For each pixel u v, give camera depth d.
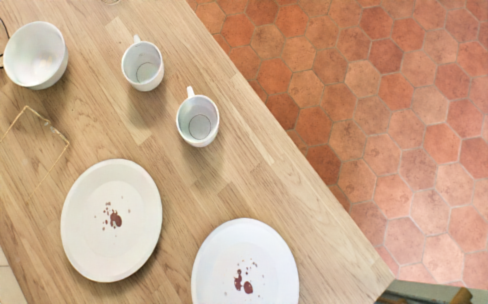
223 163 0.894
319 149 1.815
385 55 1.952
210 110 0.912
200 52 0.981
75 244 0.833
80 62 0.981
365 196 1.745
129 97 0.949
